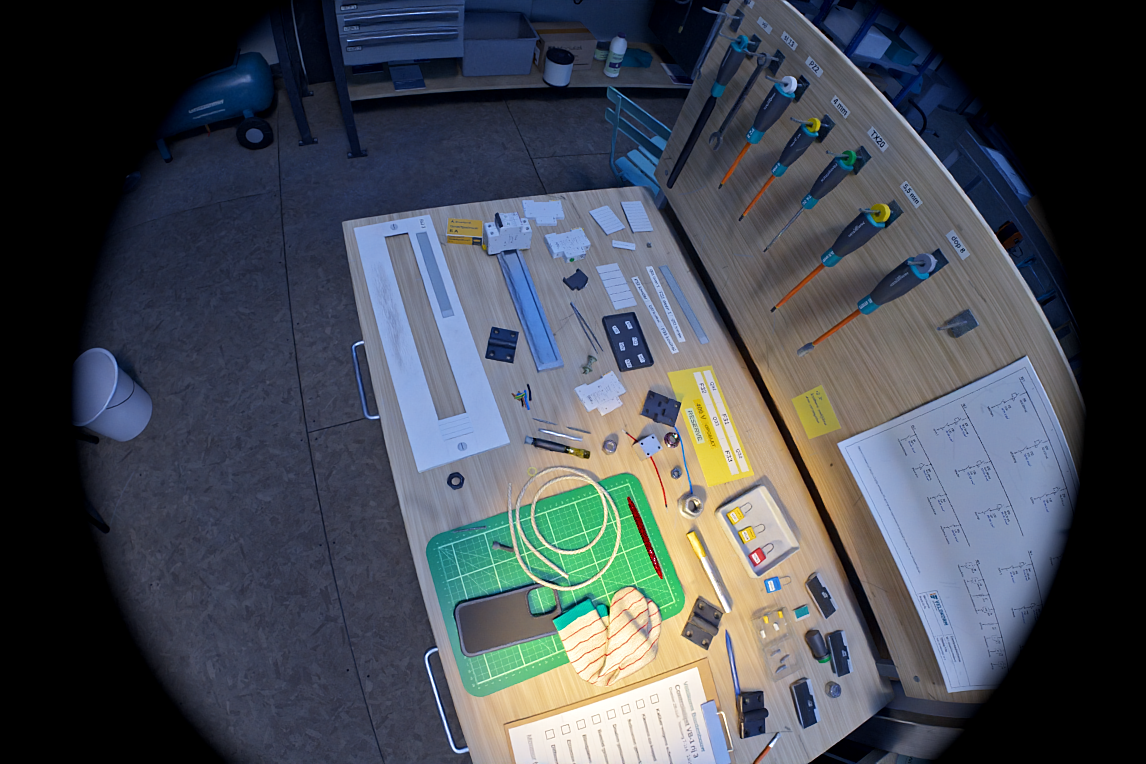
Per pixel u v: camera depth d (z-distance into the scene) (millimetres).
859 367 617
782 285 714
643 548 706
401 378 721
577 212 955
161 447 1360
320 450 1484
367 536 1415
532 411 759
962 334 467
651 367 844
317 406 1537
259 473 1410
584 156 2310
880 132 488
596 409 786
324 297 1699
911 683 625
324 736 1168
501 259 851
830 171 531
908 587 593
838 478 702
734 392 862
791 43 555
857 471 639
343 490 1452
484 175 2112
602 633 631
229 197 1781
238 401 1480
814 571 755
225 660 1179
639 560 698
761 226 721
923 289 500
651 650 634
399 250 826
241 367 1526
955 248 449
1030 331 394
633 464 761
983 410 462
